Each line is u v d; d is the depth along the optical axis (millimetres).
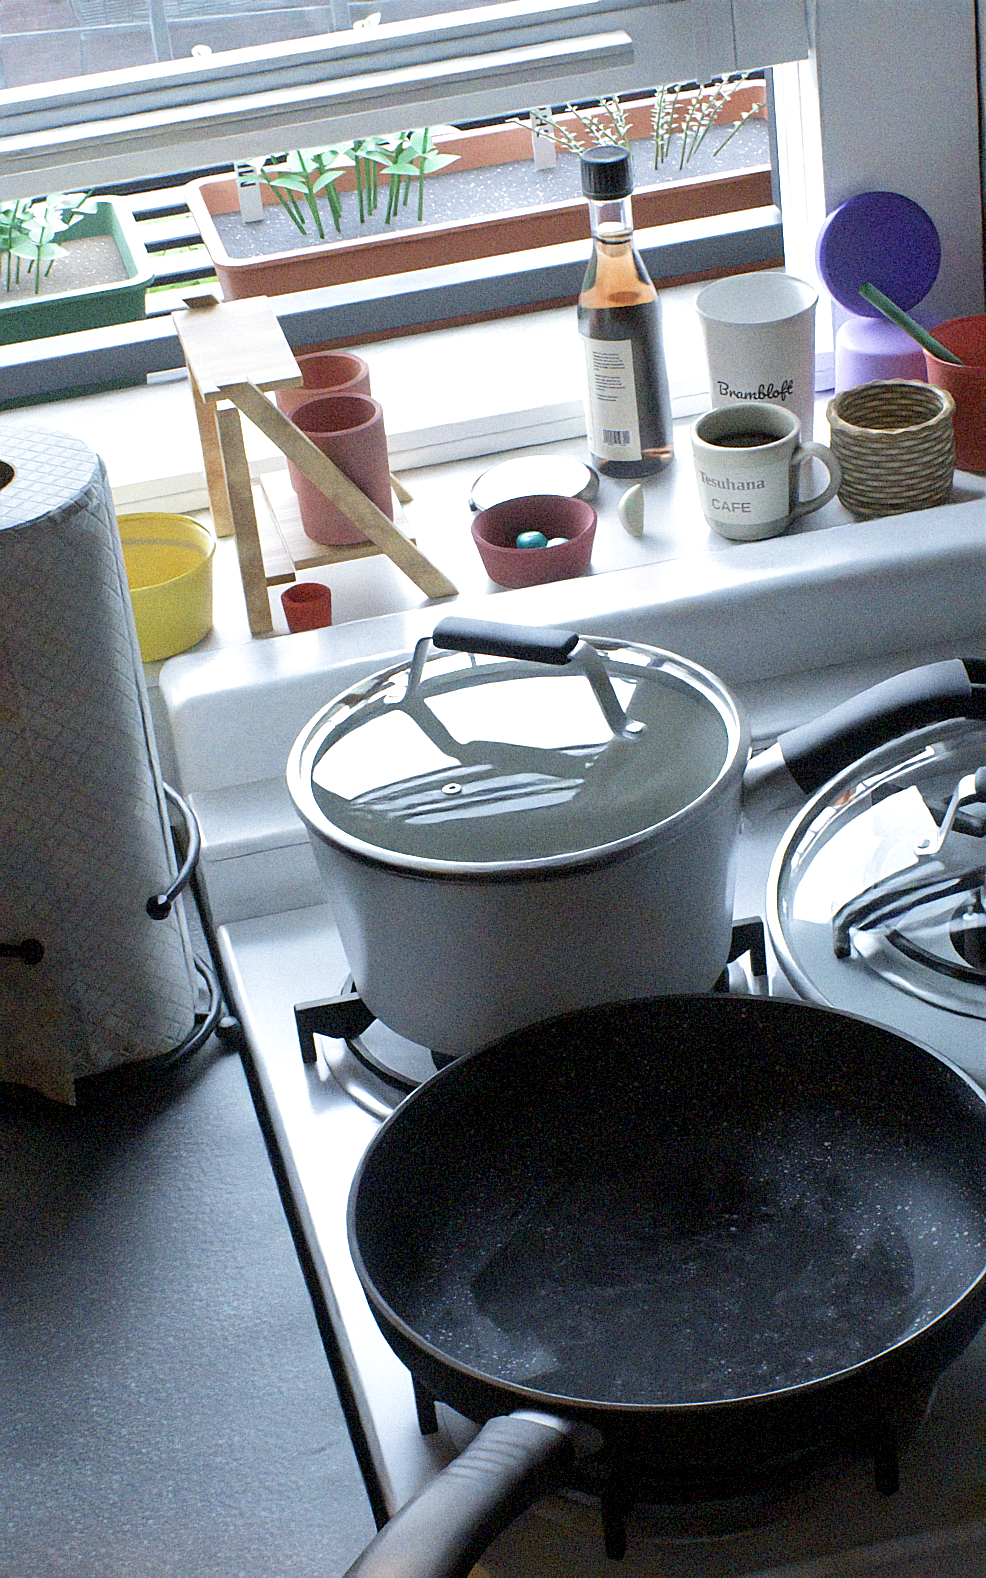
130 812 1543
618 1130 1466
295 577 1794
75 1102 1576
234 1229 1518
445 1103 1440
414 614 1757
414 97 1819
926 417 1856
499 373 2007
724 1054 1474
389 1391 1398
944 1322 1276
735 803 1515
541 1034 1461
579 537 1793
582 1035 1468
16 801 1518
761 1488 1310
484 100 1851
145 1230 1524
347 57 1826
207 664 1734
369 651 1729
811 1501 1316
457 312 2162
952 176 1923
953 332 1885
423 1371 1305
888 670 1764
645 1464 1274
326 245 2227
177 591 1761
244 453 1744
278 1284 1483
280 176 2280
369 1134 1545
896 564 1758
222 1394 1426
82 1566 1349
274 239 2303
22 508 1468
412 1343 1298
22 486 1487
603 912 1474
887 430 1804
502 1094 1460
